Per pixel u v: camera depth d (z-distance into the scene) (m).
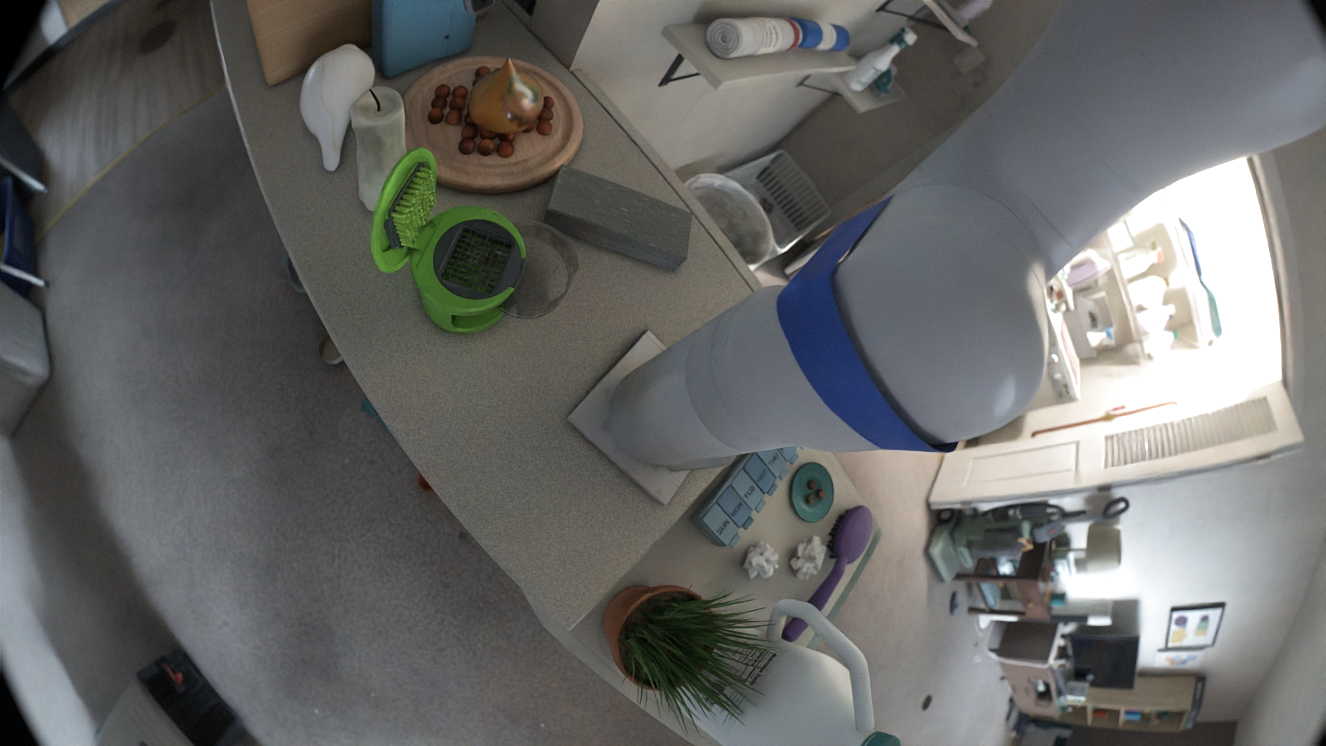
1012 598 2.318
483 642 1.009
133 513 0.523
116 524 0.471
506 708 0.977
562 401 0.373
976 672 2.106
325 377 0.963
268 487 0.813
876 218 0.152
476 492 0.320
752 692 0.360
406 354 0.315
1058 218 0.120
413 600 0.950
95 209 0.474
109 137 0.473
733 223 1.426
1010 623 2.202
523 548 0.327
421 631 0.935
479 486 0.323
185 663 0.467
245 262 0.864
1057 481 1.432
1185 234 1.007
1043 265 0.136
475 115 0.337
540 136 0.401
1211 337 1.132
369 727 0.763
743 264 0.511
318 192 0.293
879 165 1.534
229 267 0.831
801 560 0.542
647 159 0.482
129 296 0.597
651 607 0.392
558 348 0.381
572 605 0.333
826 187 1.771
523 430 0.351
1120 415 1.454
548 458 0.355
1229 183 0.787
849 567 0.619
